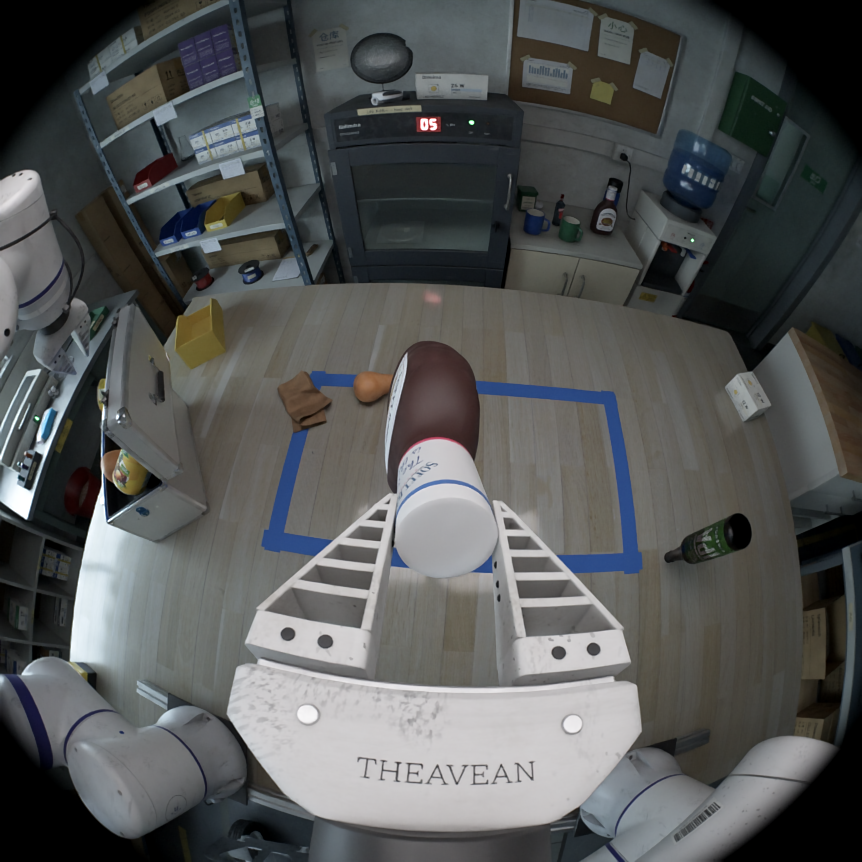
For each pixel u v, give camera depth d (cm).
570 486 64.7
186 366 82.3
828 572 99.3
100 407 51.7
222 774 30.1
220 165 88.6
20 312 18.8
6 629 48.8
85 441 137.0
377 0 57.2
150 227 146.6
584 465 66.7
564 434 70.2
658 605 52.2
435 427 18.7
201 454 69.2
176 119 90.6
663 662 46.5
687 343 83.9
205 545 59.4
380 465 67.7
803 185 83.0
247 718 5.6
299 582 10.0
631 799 24.9
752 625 46.3
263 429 72.0
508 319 86.2
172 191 128.7
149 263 153.2
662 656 47.1
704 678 43.1
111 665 43.5
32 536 79.4
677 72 62.8
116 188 83.5
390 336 83.7
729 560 54.4
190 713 37.0
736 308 187.4
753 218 121.7
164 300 181.3
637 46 58.9
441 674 49.2
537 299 90.3
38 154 49.6
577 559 57.9
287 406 72.8
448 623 53.5
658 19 42.8
